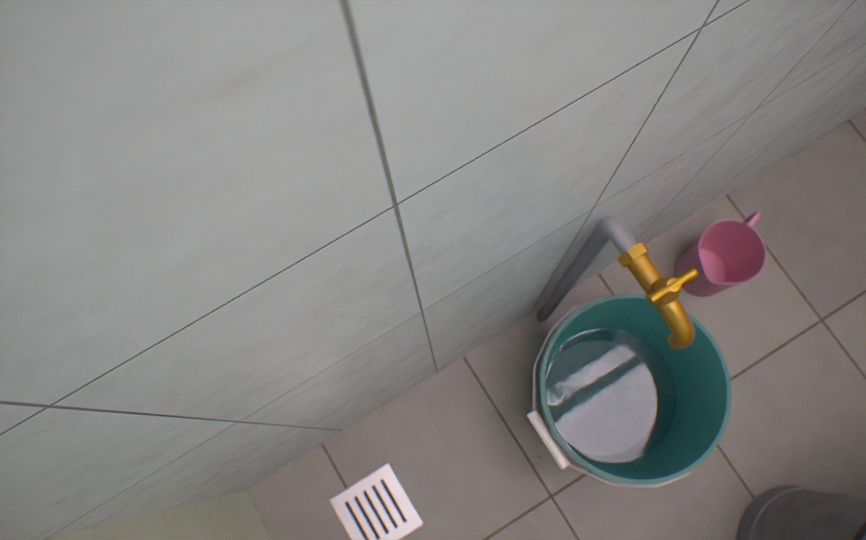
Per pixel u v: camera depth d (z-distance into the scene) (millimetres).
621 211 780
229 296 337
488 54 263
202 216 251
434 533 1164
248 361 462
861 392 1204
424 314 666
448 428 1203
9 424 325
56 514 546
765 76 573
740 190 1294
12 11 136
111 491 585
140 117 184
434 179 351
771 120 803
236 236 282
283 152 243
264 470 1083
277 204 276
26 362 277
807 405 1201
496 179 410
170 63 173
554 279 989
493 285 741
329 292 425
